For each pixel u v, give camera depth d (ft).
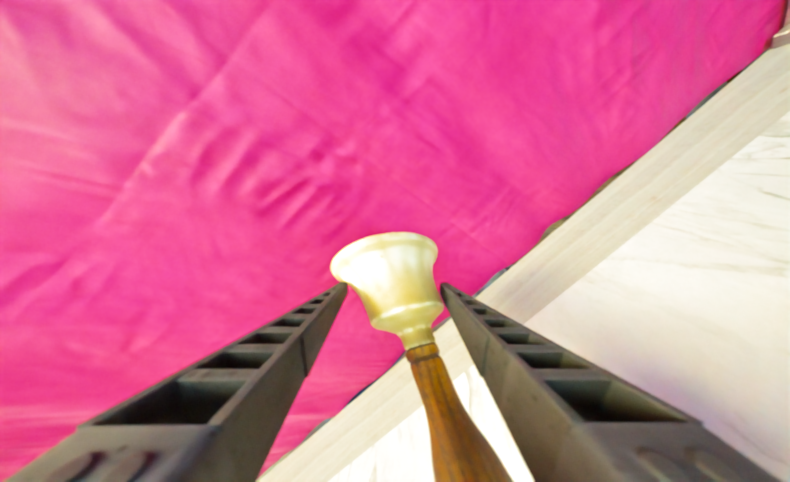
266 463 0.940
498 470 0.177
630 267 0.532
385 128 0.459
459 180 0.571
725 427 0.313
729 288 0.400
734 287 0.397
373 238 0.348
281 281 0.568
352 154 0.470
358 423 0.787
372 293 0.320
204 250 0.477
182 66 0.338
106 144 0.348
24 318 0.421
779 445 0.280
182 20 0.316
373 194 0.530
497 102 0.509
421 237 0.383
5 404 0.477
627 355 0.431
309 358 0.203
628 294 0.498
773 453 0.279
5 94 0.297
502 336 0.197
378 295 0.311
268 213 0.470
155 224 0.426
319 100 0.405
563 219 3.297
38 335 0.445
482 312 0.259
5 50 0.280
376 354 0.823
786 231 0.400
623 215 0.638
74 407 0.529
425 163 0.521
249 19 0.332
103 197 0.383
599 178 0.750
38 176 0.348
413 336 0.285
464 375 0.634
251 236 0.484
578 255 0.649
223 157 0.400
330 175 0.478
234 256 0.502
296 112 0.407
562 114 0.583
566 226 0.752
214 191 0.421
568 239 0.710
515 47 0.465
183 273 0.487
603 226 0.657
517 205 0.698
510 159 0.610
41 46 0.287
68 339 0.466
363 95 0.420
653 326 0.434
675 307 0.431
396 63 0.428
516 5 0.435
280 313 0.616
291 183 0.456
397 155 0.493
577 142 0.644
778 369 0.315
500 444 0.472
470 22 0.416
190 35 0.325
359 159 0.479
